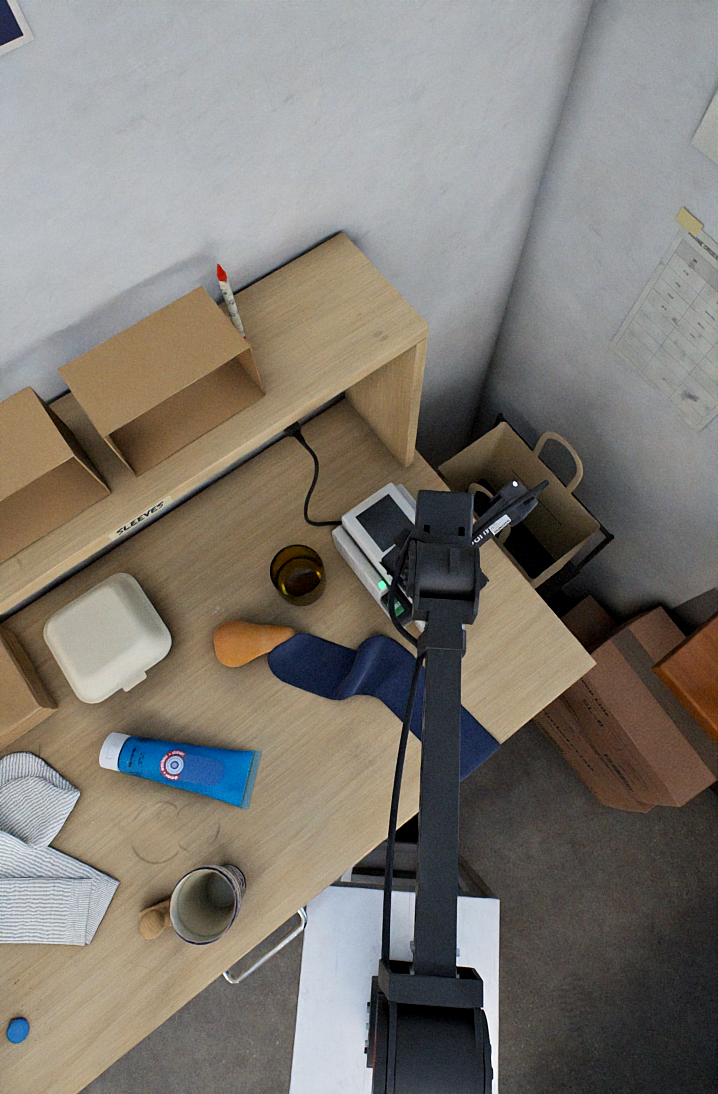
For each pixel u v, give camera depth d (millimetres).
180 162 556
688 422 974
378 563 868
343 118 627
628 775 1355
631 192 820
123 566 979
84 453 637
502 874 1640
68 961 806
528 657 930
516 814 1687
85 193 524
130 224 573
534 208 985
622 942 1588
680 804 1196
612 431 1155
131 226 575
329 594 962
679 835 1668
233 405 668
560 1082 1495
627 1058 1509
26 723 872
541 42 715
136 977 800
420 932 485
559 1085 1493
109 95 477
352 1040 907
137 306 651
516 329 1219
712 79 657
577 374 1142
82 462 578
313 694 914
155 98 499
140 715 906
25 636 944
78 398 575
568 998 1550
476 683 918
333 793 870
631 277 904
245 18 494
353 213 743
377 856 1521
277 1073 1504
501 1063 1508
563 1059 1509
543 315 1124
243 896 829
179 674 924
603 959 1577
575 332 1078
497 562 977
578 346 1094
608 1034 1525
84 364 587
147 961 806
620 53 723
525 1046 1518
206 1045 1523
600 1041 1521
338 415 1063
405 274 910
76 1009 789
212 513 1007
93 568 978
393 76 625
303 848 848
